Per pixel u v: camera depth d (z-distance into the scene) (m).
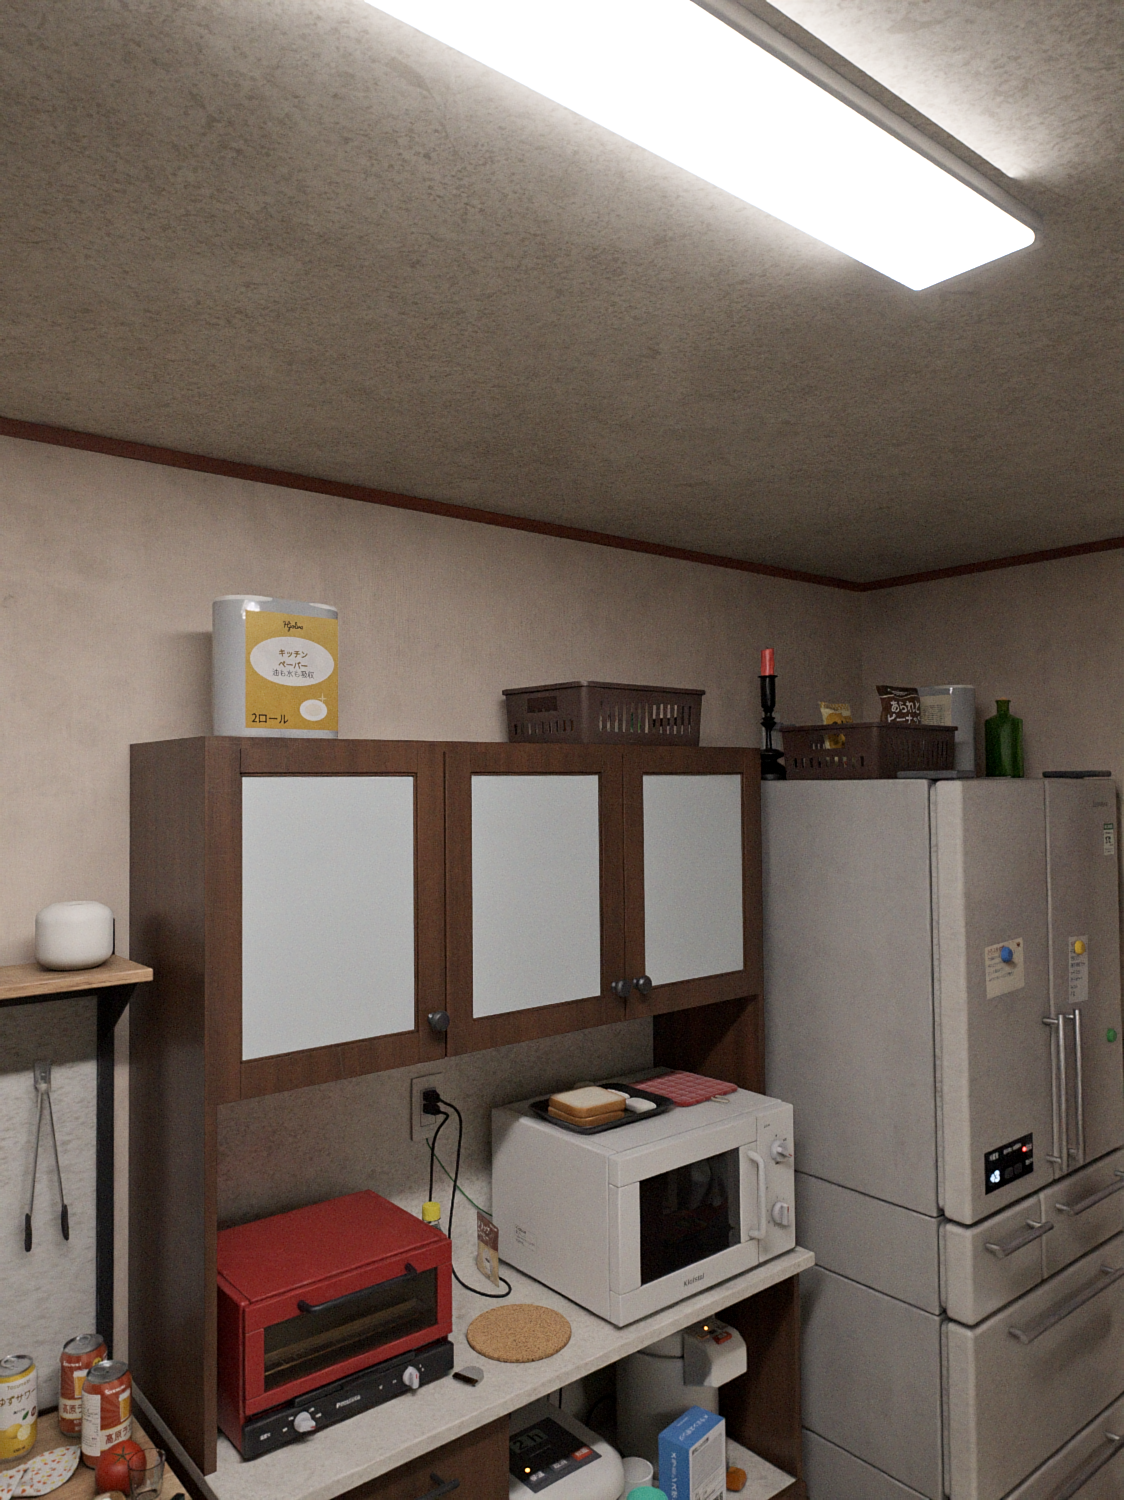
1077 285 1.218
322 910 1.587
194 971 1.492
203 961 1.466
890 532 2.424
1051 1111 2.176
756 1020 2.212
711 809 2.144
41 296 1.220
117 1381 1.471
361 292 1.218
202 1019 1.467
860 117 0.871
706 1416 2.039
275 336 1.335
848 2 0.772
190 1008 1.502
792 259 1.151
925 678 2.888
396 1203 2.004
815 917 2.238
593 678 2.383
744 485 2.027
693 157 0.908
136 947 1.688
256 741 1.521
